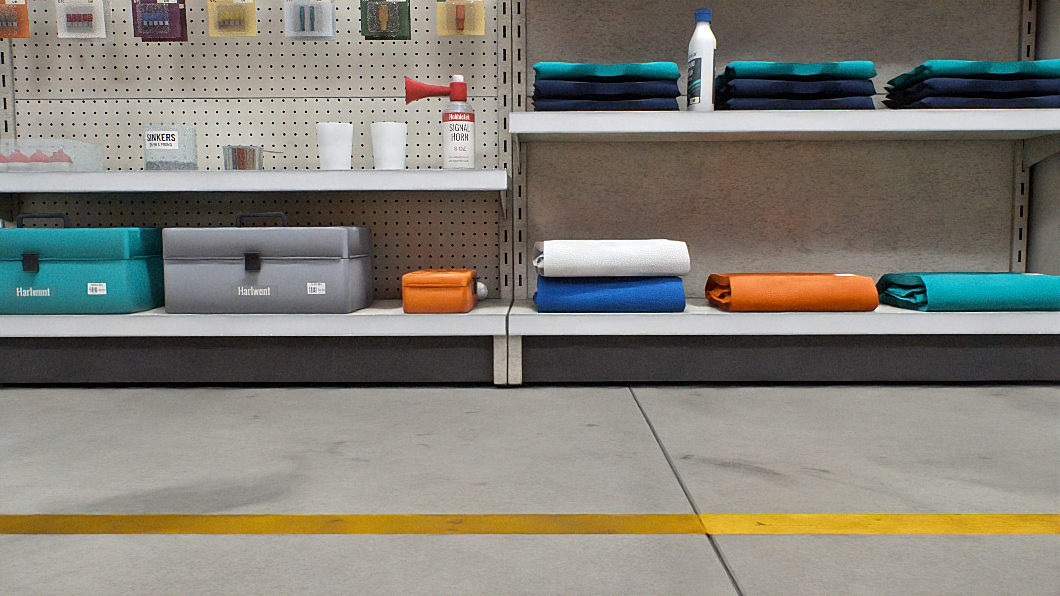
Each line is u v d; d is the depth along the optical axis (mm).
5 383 1732
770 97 1762
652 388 1649
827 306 1646
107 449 1214
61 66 1962
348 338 1657
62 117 1971
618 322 1621
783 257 1979
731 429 1316
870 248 1975
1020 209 1954
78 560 810
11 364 1669
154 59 1958
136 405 1513
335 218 1983
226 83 1961
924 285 1668
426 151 1968
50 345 1665
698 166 1964
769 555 815
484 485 1038
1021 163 1946
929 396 1561
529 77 1952
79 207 1988
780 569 782
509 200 1965
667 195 1970
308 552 827
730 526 892
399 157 1764
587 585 749
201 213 1986
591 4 1937
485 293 1933
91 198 1986
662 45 1943
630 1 1936
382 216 1981
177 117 1968
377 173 1696
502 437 1273
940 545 838
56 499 992
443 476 1076
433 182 1697
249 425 1357
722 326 1619
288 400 1550
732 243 1978
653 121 1682
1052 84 1690
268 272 1658
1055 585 745
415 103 1960
